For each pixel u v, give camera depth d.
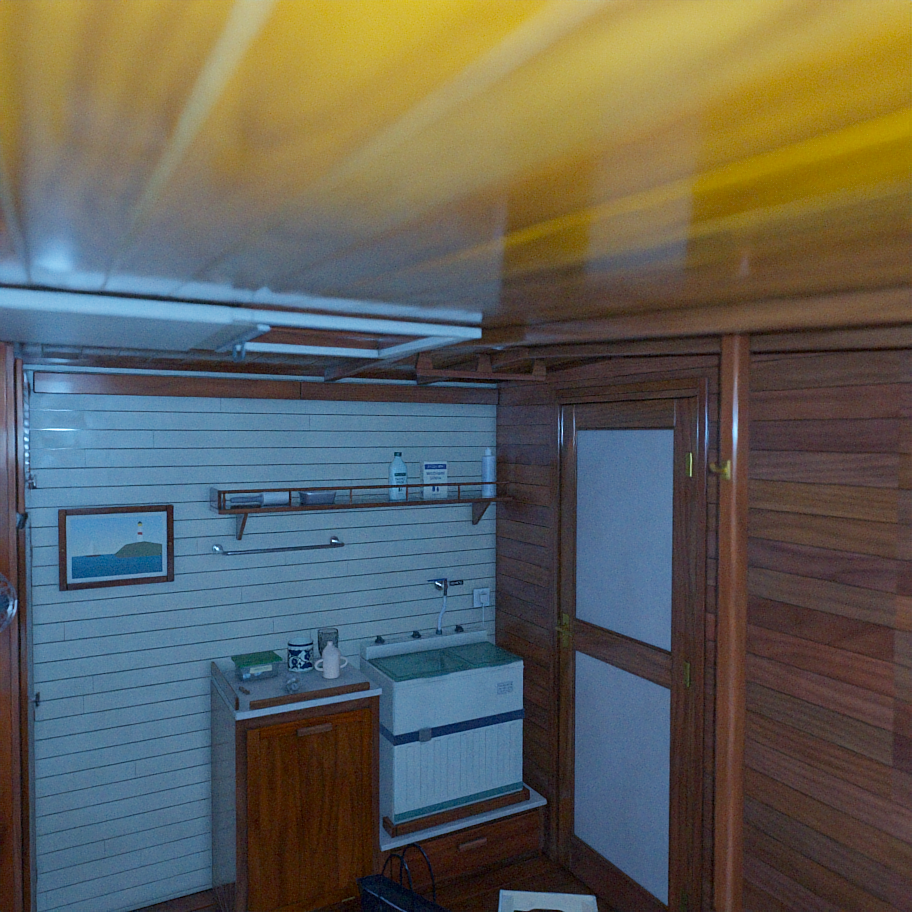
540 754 3.247
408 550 3.338
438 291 1.219
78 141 0.507
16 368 2.086
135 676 2.806
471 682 3.021
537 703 3.263
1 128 0.486
